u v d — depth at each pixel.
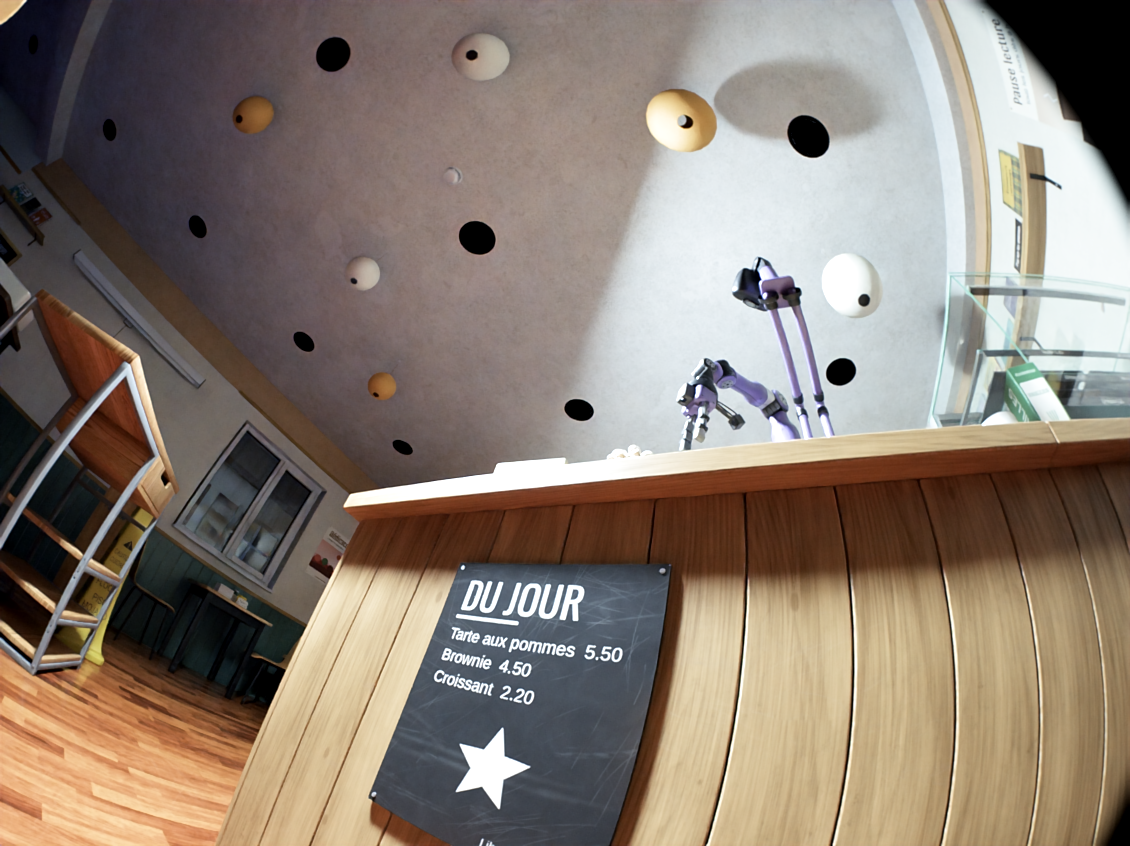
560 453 3.419
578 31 0.905
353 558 0.779
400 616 0.610
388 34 1.058
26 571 0.967
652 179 1.447
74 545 1.131
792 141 0.951
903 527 0.270
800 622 0.302
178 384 3.072
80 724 0.741
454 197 1.866
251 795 0.524
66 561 1.726
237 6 0.797
